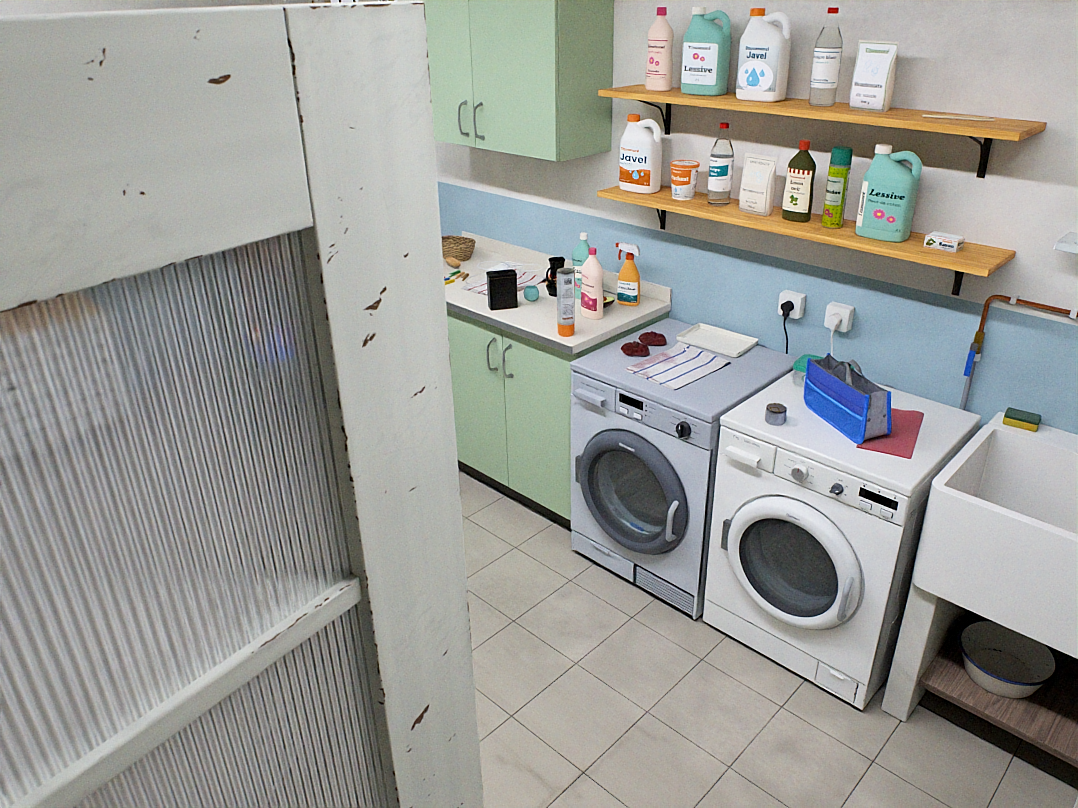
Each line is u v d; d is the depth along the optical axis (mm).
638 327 3184
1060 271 2282
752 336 3074
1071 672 2465
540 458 3300
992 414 2548
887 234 2412
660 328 3169
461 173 3910
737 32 2710
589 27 2946
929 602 2307
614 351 2975
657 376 2766
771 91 2525
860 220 2455
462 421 3600
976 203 2376
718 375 2787
